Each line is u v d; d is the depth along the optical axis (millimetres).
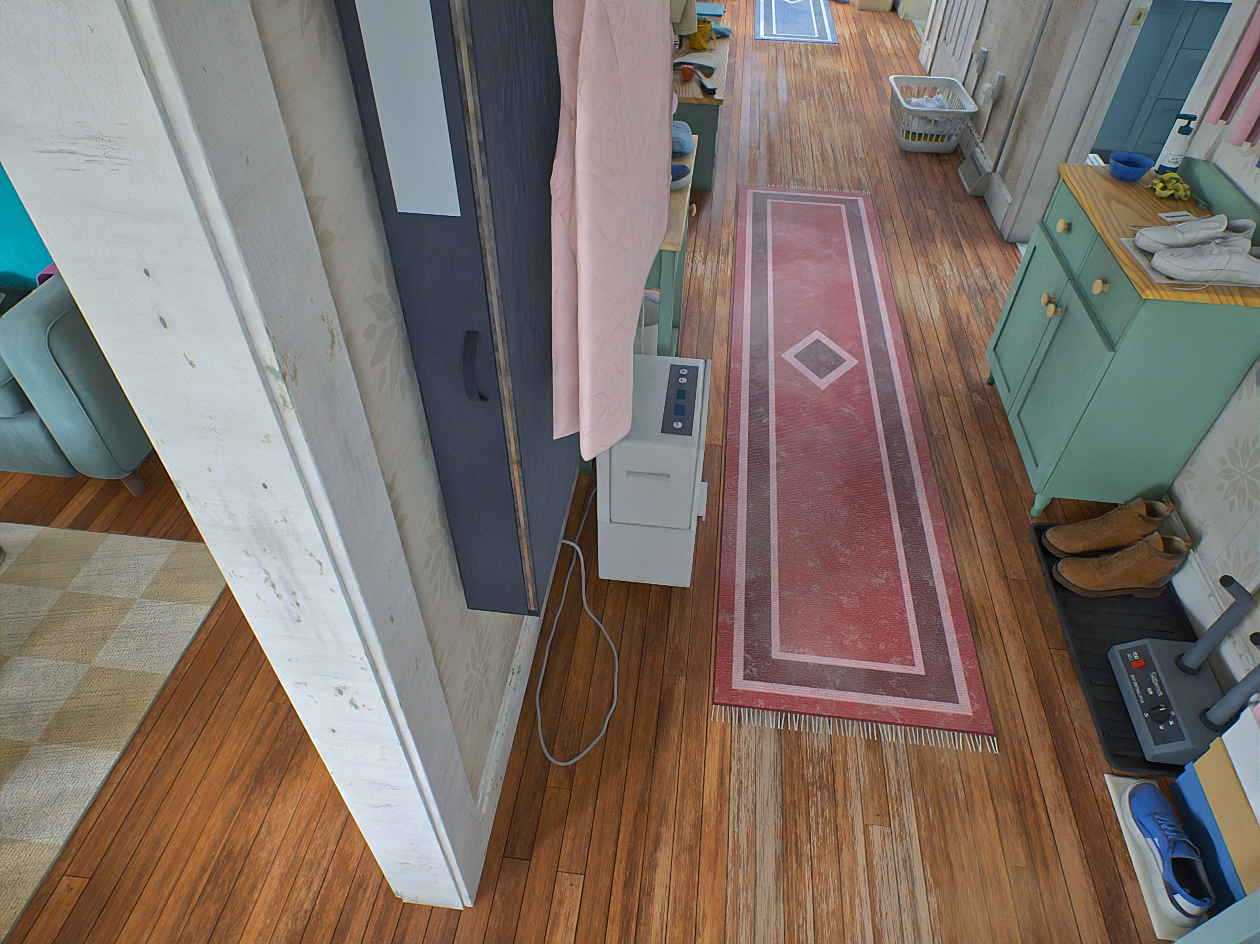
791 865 1611
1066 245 2250
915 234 3632
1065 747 1812
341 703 1018
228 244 573
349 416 785
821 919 1539
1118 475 2180
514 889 1566
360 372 843
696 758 1772
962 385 2804
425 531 1102
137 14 471
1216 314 1825
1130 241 1958
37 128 522
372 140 754
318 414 720
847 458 2501
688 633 2015
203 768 1729
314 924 1512
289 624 903
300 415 688
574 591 2103
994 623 2059
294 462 719
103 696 1842
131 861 1587
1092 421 2067
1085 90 3140
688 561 1984
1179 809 1708
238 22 550
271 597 869
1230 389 1956
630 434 1750
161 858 1592
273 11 622
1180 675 1842
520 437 1008
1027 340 2430
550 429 1212
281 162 621
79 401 2012
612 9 735
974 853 1636
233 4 543
